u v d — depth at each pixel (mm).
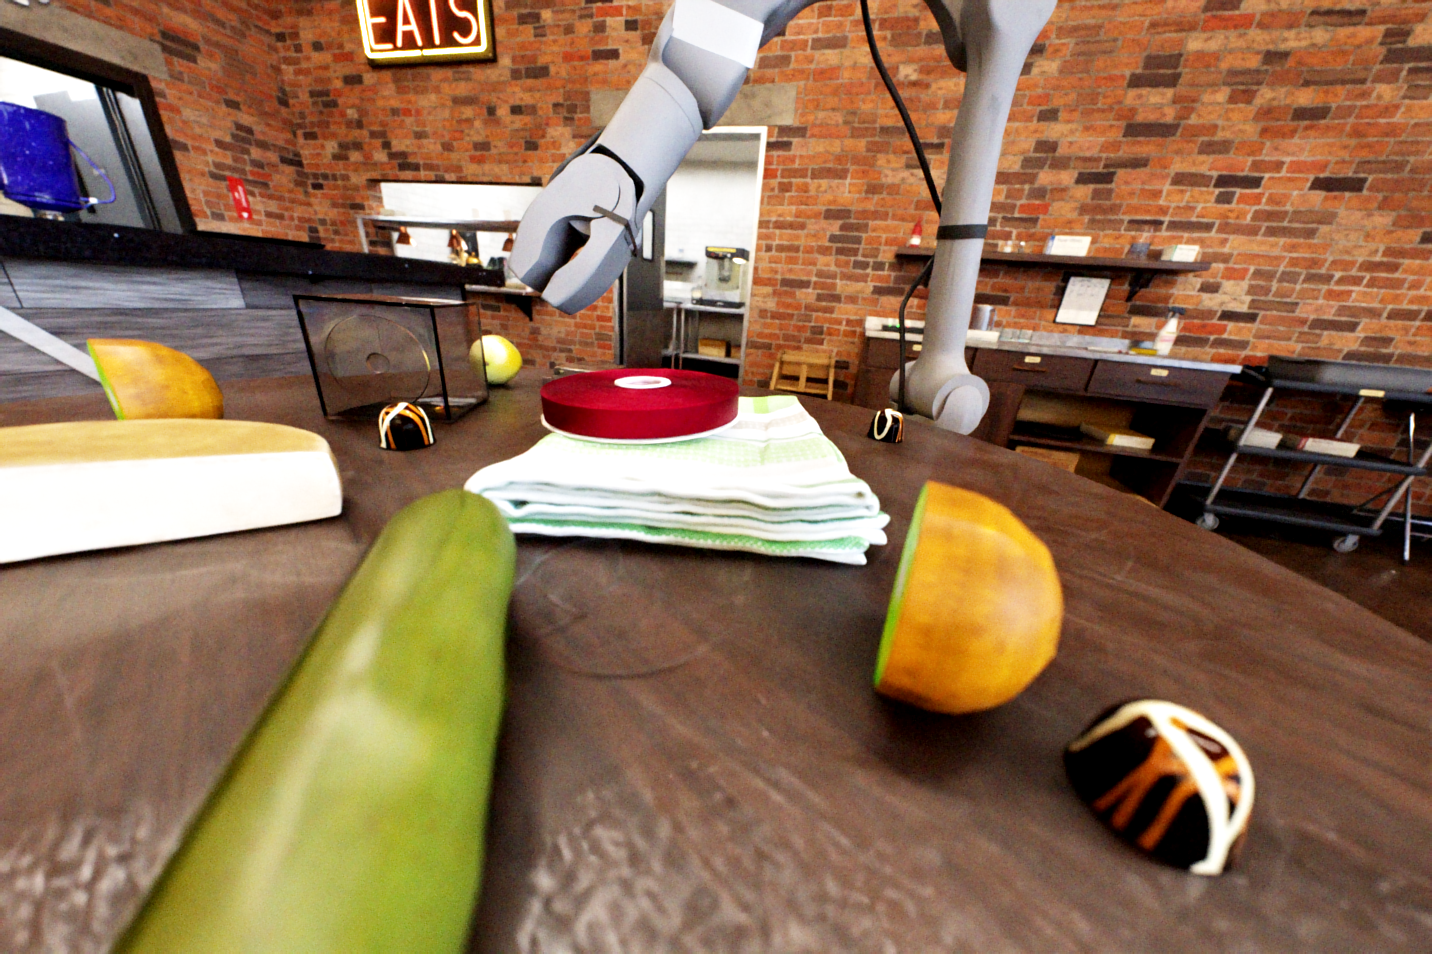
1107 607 162
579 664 118
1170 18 2254
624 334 3732
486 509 118
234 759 58
